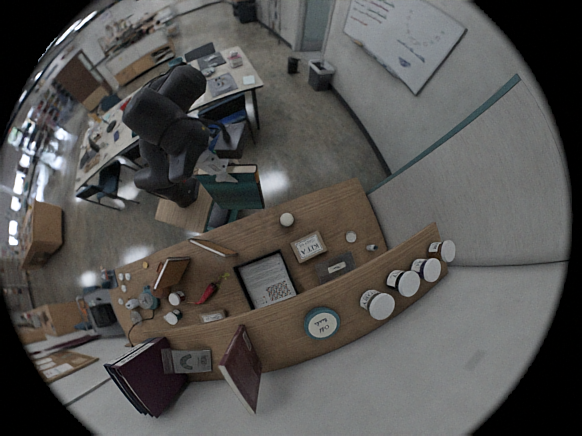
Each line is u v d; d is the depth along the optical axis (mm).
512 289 135
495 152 197
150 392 195
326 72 1770
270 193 1858
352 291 436
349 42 1249
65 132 2157
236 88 1244
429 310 344
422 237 465
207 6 3552
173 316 730
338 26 1175
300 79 2198
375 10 640
